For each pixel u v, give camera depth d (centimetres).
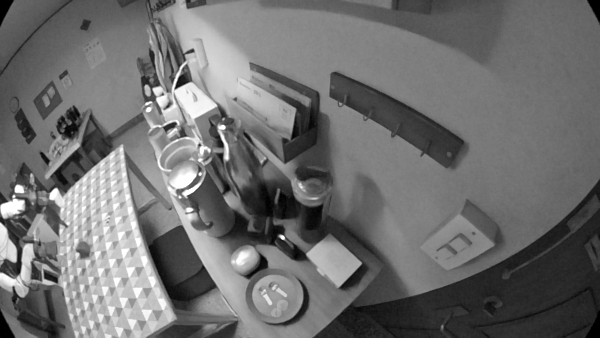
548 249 10.0
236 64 53.9
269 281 43.6
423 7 12.3
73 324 29.8
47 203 43.7
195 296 116.3
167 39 88.8
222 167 48.9
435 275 34.6
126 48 196.1
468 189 21.1
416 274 40.3
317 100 36.3
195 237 51.3
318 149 45.9
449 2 11.5
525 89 9.9
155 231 153.2
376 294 68.4
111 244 63.7
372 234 47.2
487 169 17.6
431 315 43.0
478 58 12.8
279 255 48.5
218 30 50.4
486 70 12.7
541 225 11.9
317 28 26.5
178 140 59.4
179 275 92.5
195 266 96.9
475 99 15.4
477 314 26.4
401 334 74.1
